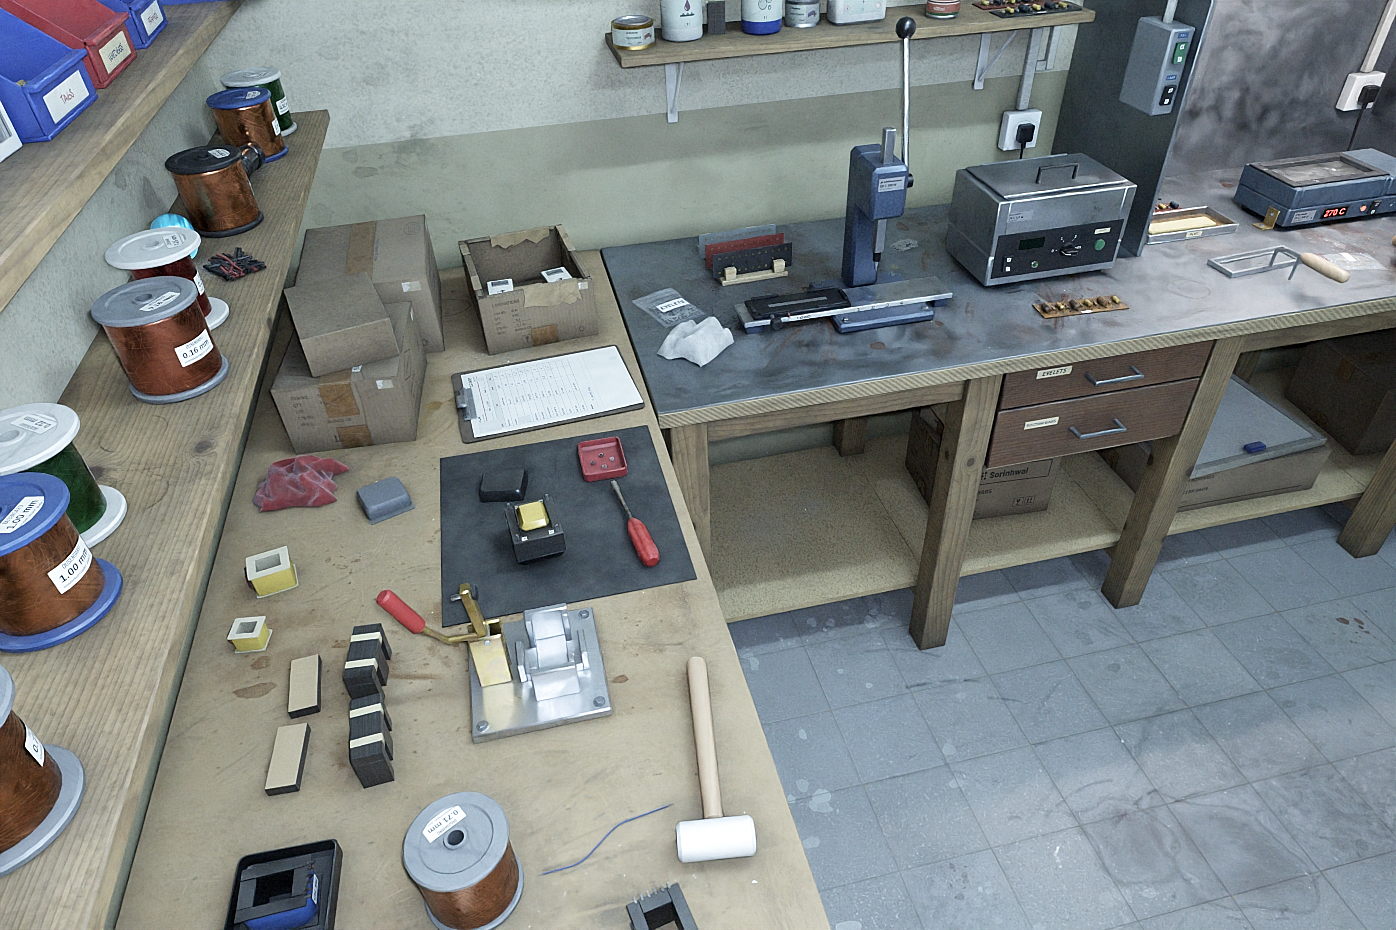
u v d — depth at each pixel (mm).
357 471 1466
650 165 2008
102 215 1152
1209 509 2345
